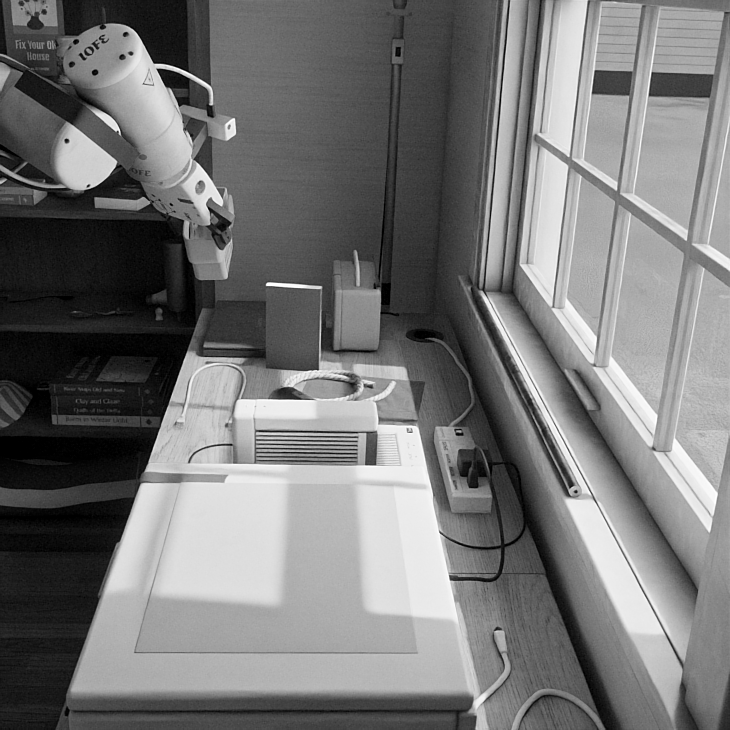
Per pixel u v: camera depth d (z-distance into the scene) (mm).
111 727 839
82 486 2616
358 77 2510
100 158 1162
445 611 954
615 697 1083
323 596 968
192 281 2658
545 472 1260
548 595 1259
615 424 1275
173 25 2410
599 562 1044
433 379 1930
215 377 1896
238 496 1147
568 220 1577
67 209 2308
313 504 1136
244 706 837
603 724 1125
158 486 1163
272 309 1902
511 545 1368
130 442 2830
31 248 2603
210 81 2472
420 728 855
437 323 2248
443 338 2155
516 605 1236
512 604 1237
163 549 1035
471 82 2169
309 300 1887
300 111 2536
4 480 2623
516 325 1764
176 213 1385
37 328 2399
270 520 1099
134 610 936
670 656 901
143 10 2394
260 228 2647
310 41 2472
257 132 2551
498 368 1589
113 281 2647
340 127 2556
